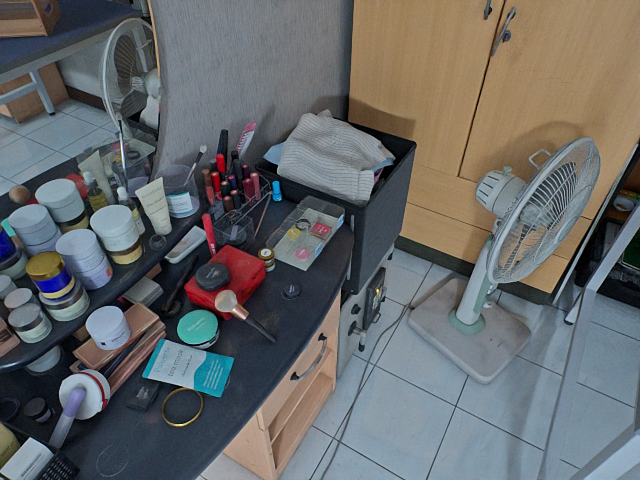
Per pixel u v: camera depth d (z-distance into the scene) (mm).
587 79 1248
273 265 994
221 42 1059
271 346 865
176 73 975
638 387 799
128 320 840
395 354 1675
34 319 743
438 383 1595
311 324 901
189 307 927
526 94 1353
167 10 897
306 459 1412
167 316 900
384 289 1699
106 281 856
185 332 849
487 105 1433
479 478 1377
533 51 1273
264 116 1320
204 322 864
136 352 825
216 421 762
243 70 1164
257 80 1229
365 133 1210
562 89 1295
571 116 1327
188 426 756
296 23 1289
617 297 1820
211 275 898
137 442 737
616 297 1822
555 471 1187
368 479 1373
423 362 1652
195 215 999
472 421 1500
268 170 1260
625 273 1737
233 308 844
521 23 1246
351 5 1524
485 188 1309
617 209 1767
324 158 1150
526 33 1255
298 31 1312
